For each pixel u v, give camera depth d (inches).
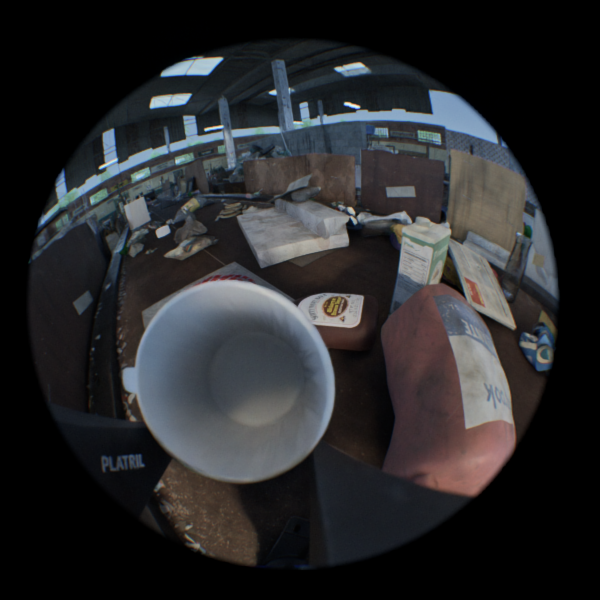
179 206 91.09
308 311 14.54
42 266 9.39
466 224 23.61
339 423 10.61
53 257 12.24
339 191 41.16
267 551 4.56
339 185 40.33
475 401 4.03
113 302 22.04
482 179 17.41
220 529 5.56
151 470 2.18
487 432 3.07
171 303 3.09
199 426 3.80
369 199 36.54
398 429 6.23
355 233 30.95
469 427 3.59
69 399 8.08
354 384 12.48
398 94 280.42
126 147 348.70
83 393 10.67
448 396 4.87
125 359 15.59
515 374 9.02
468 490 2.76
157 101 251.91
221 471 2.45
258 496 7.50
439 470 3.50
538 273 14.38
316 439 2.52
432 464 3.80
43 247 222.96
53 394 6.21
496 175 14.86
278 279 22.80
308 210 28.06
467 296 13.54
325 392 2.80
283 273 23.64
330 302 14.70
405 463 4.68
